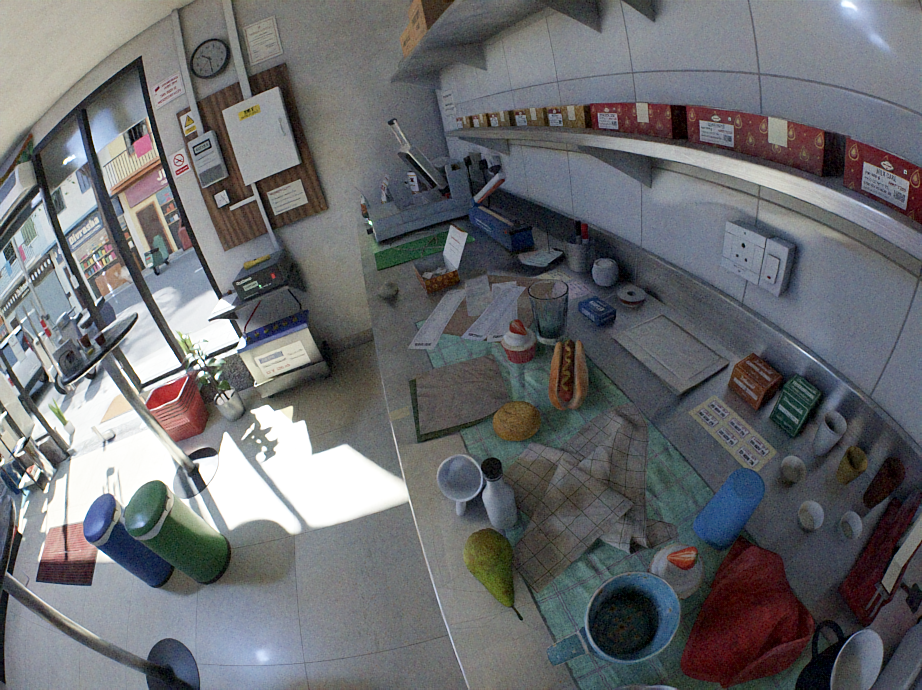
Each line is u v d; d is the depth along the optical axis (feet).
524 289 2.967
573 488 1.416
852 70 0.518
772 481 1.173
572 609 1.044
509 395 2.043
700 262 1.989
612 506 1.302
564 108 1.944
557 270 3.172
